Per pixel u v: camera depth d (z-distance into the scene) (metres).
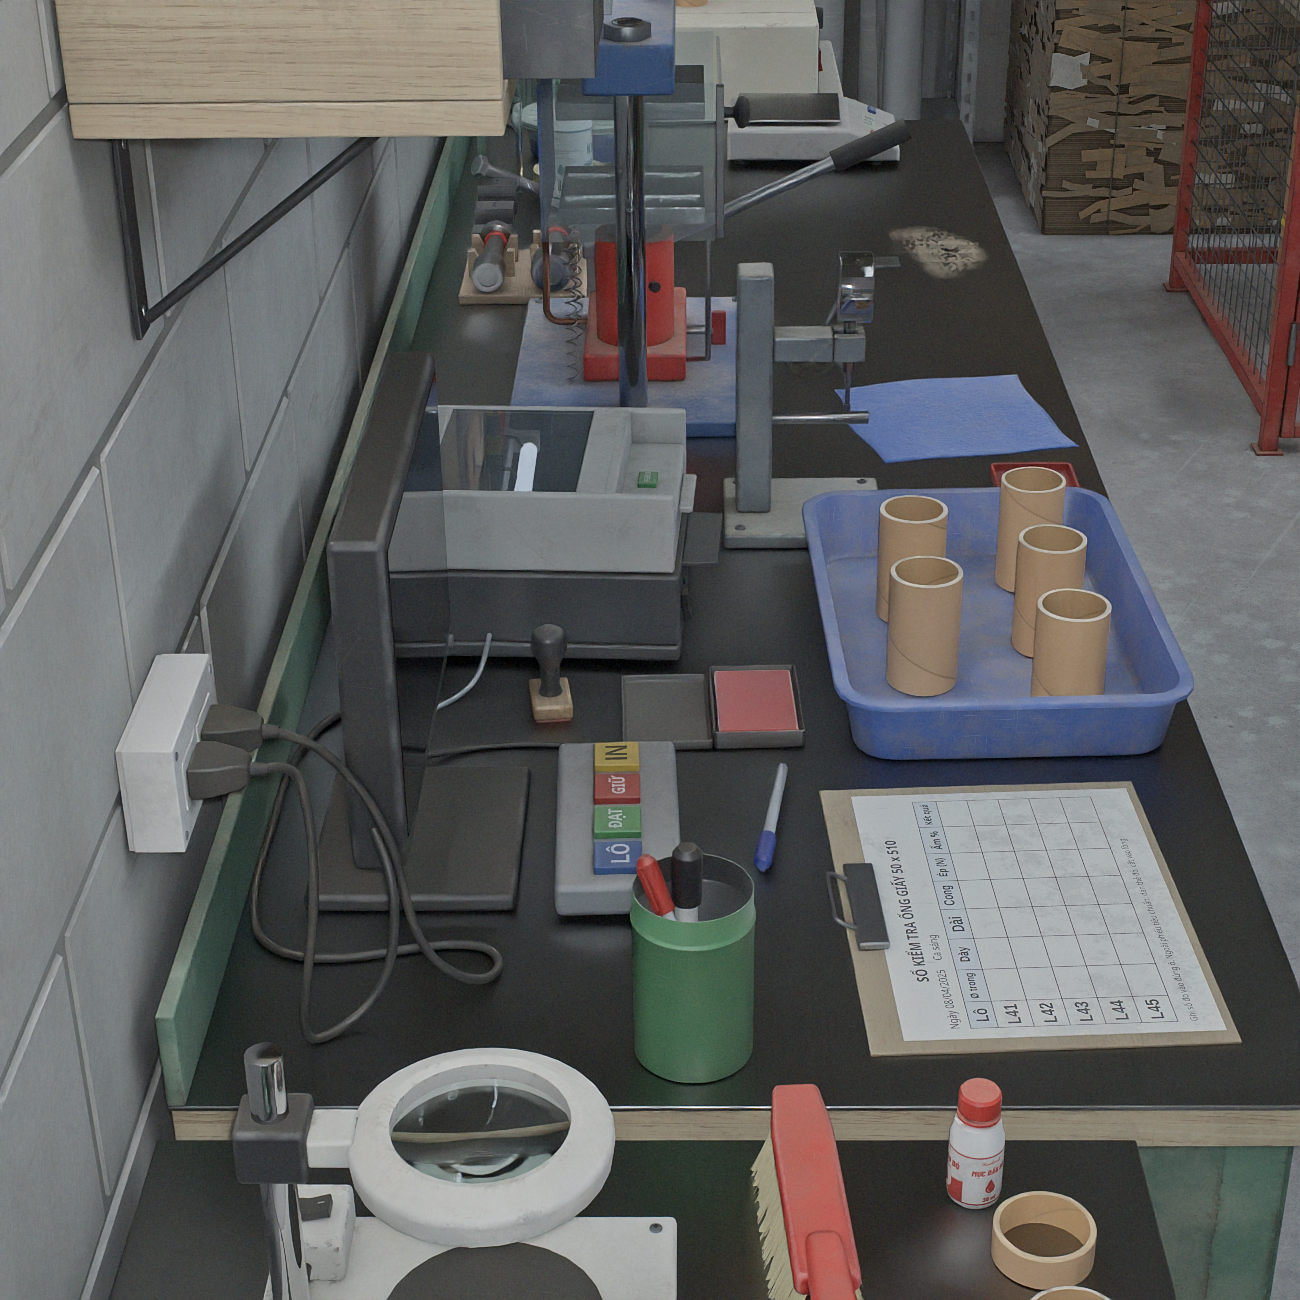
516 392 2.428
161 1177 1.376
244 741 1.435
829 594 1.912
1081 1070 1.455
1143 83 5.269
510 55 1.284
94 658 1.314
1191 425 4.419
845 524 2.098
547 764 1.792
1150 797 1.740
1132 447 4.329
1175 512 4.072
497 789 1.734
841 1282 1.194
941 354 2.561
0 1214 1.132
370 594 1.412
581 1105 1.188
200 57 1.241
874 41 5.807
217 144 1.665
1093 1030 1.485
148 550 1.450
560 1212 1.138
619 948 1.576
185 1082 1.433
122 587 1.383
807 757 1.797
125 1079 1.386
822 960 1.561
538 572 1.899
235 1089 1.448
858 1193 1.357
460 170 3.172
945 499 2.091
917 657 1.856
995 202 5.676
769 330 2.072
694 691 1.886
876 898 1.608
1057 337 4.846
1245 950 1.566
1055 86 5.280
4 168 1.156
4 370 1.147
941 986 1.528
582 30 1.277
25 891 1.176
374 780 1.476
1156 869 1.648
